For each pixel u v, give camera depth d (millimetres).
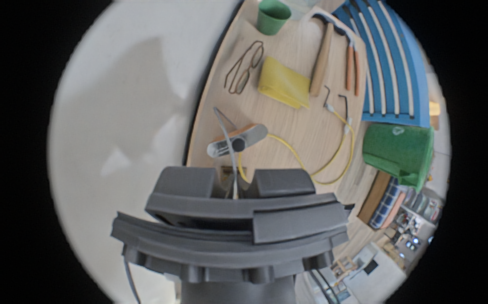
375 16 222
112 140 67
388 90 416
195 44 147
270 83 217
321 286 117
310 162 304
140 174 119
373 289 1054
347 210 1375
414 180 492
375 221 1121
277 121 270
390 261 1204
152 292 104
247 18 202
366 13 271
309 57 242
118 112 66
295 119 274
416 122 262
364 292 1236
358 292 1416
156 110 126
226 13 180
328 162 312
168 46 93
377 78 468
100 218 50
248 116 261
